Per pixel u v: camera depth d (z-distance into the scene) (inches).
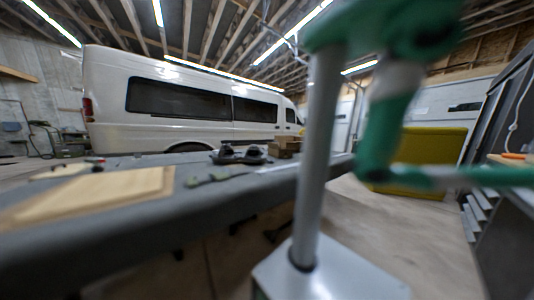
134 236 14.14
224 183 23.95
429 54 10.03
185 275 28.66
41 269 10.92
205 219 18.71
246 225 44.32
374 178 13.14
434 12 9.22
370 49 15.87
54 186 20.90
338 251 26.21
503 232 26.33
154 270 29.49
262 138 128.97
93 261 12.64
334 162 44.39
